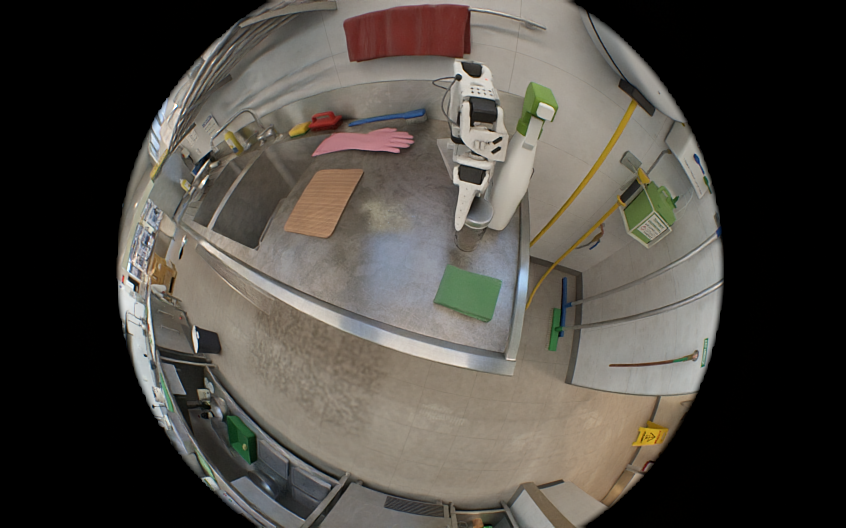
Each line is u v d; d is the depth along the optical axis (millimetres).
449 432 899
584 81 194
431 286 327
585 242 844
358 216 388
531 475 644
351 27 184
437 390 1014
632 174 340
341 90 447
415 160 444
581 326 801
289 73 343
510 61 265
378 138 476
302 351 1121
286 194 869
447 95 430
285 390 1004
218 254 381
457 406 966
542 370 993
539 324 1110
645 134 163
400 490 699
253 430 673
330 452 828
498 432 865
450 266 319
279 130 627
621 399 720
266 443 631
